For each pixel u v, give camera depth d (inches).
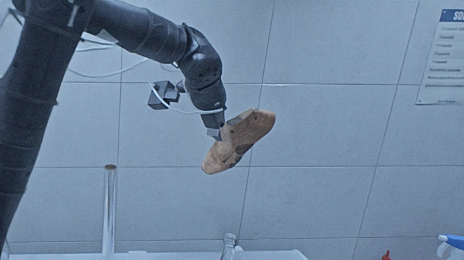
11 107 15.29
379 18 38.68
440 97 41.41
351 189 44.44
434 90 41.14
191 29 22.94
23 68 14.90
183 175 42.89
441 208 45.80
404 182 44.49
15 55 14.86
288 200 44.48
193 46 22.48
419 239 46.99
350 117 41.74
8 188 16.38
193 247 45.80
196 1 37.37
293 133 42.00
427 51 39.95
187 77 23.02
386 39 39.36
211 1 37.44
